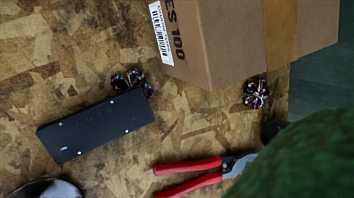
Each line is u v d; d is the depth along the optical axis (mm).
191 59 241
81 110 298
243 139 462
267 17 230
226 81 230
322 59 528
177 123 385
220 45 216
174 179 415
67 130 295
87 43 294
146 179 389
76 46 290
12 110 279
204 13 200
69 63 292
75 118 293
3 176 295
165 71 333
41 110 293
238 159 443
